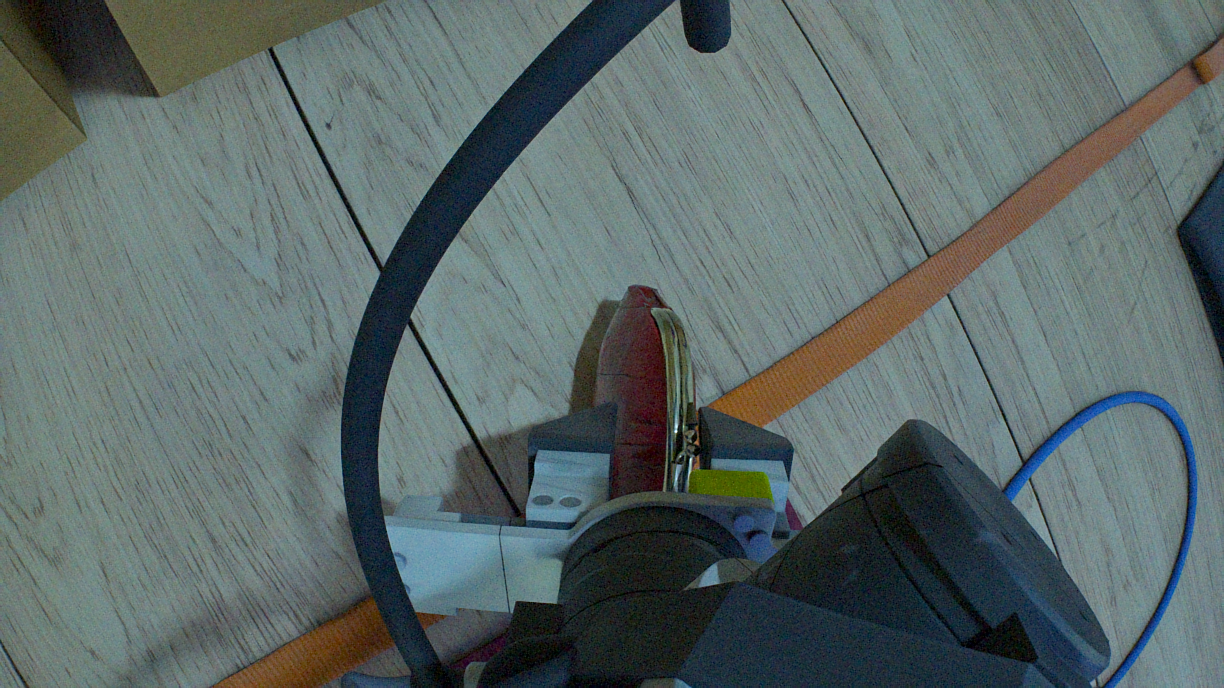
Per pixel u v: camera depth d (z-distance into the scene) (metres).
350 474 0.123
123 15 0.260
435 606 0.232
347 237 0.357
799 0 0.439
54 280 0.316
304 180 0.355
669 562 0.185
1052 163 0.476
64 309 0.317
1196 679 0.483
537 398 0.371
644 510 0.207
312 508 0.338
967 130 0.461
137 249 0.330
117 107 0.333
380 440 0.350
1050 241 0.470
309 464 0.340
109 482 0.314
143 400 0.323
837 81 0.438
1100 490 0.460
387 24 0.374
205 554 0.322
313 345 0.347
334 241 0.355
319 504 0.339
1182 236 0.512
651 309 0.320
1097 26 0.521
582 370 0.378
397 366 0.356
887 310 0.424
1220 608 0.498
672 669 0.098
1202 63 0.539
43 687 0.287
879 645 0.091
